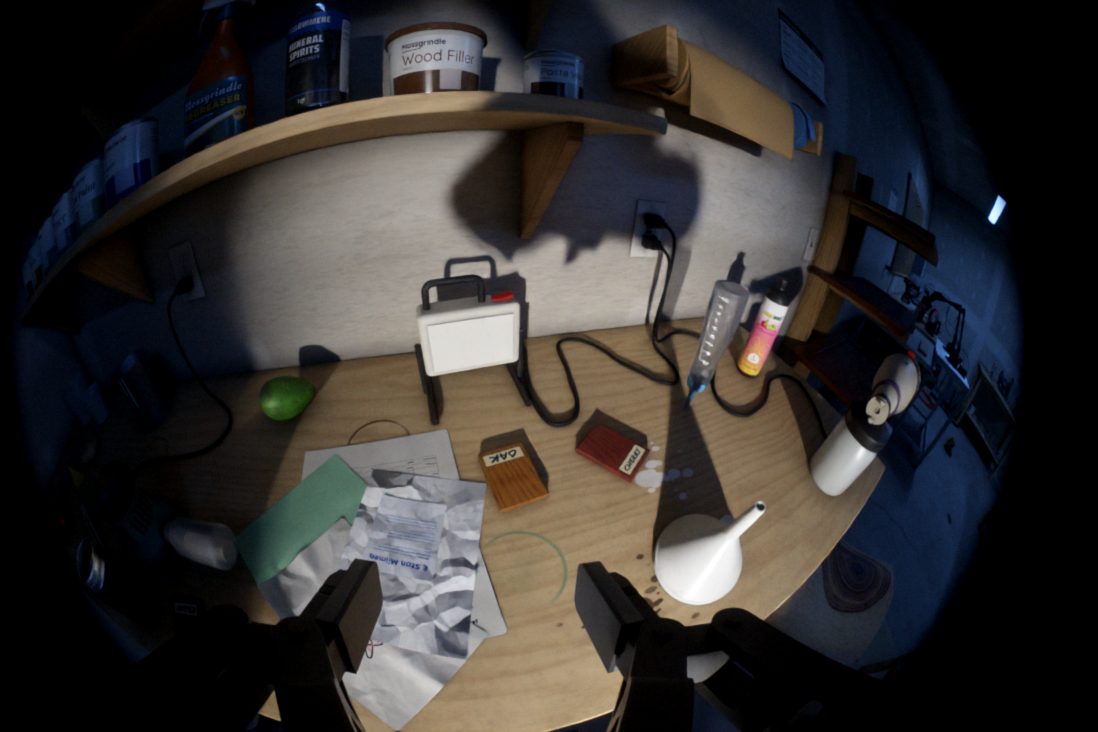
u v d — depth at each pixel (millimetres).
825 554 203
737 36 331
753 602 192
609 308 641
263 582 191
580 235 536
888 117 439
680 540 254
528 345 605
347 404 452
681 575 226
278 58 237
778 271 729
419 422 433
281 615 168
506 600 236
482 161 428
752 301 762
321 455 364
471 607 226
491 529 305
